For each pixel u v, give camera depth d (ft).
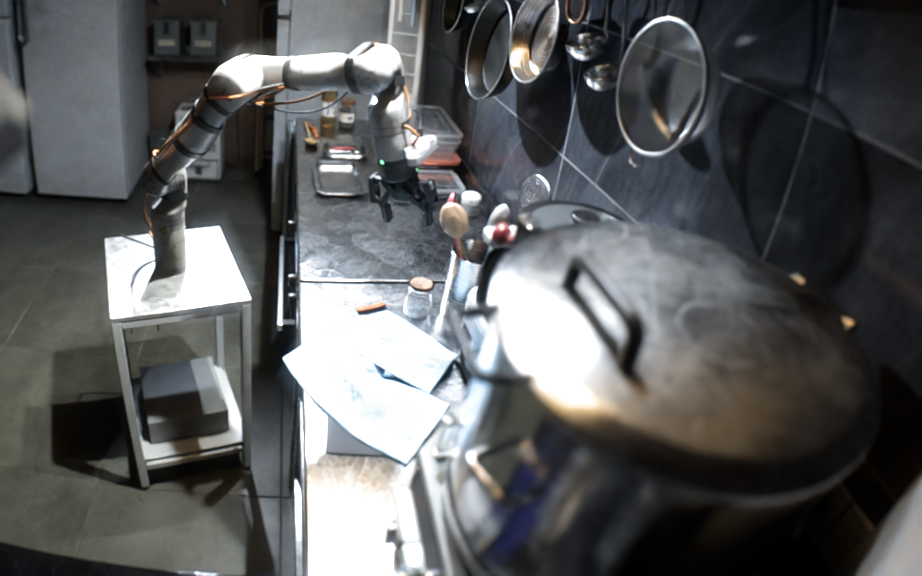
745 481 0.787
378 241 4.762
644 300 1.362
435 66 7.604
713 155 2.279
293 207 7.585
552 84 4.092
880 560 0.497
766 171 1.919
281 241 6.076
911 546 0.380
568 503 1.054
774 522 0.779
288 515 4.805
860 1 1.406
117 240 5.309
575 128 3.706
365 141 7.100
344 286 4.110
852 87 1.463
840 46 1.519
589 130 3.509
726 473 0.816
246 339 4.702
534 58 3.861
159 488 4.998
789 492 0.733
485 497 1.336
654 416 0.984
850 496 1.089
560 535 1.074
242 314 4.596
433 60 7.720
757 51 1.991
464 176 5.978
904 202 1.193
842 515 1.095
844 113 1.502
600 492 0.984
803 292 1.349
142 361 6.837
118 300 4.407
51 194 11.096
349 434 2.746
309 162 6.374
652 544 0.902
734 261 1.552
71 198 11.065
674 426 0.948
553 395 1.109
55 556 1.875
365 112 9.390
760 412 0.927
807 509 0.787
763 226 1.908
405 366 3.206
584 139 3.572
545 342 1.254
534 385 1.151
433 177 6.032
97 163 10.549
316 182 5.701
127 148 10.787
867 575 0.504
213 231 5.611
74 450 5.318
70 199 11.020
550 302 1.405
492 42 4.807
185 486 5.058
